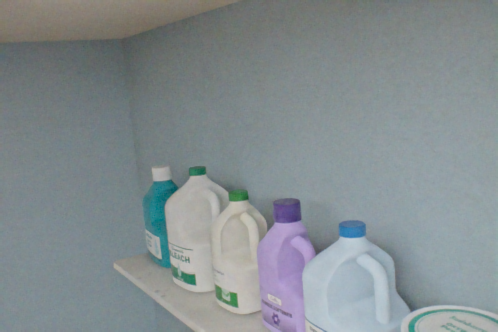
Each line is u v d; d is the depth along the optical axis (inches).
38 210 71.21
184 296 47.17
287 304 36.80
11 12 43.85
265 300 39.10
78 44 71.98
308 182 44.14
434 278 34.53
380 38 35.00
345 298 31.56
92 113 73.99
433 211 33.69
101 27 59.59
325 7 38.93
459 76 30.50
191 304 45.34
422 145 33.56
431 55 31.87
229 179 55.45
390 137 35.70
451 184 32.20
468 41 29.65
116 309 78.92
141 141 75.25
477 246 31.38
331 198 41.98
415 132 33.85
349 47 37.54
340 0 37.52
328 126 40.84
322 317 31.50
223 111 54.14
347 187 40.17
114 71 75.15
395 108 34.92
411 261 35.96
